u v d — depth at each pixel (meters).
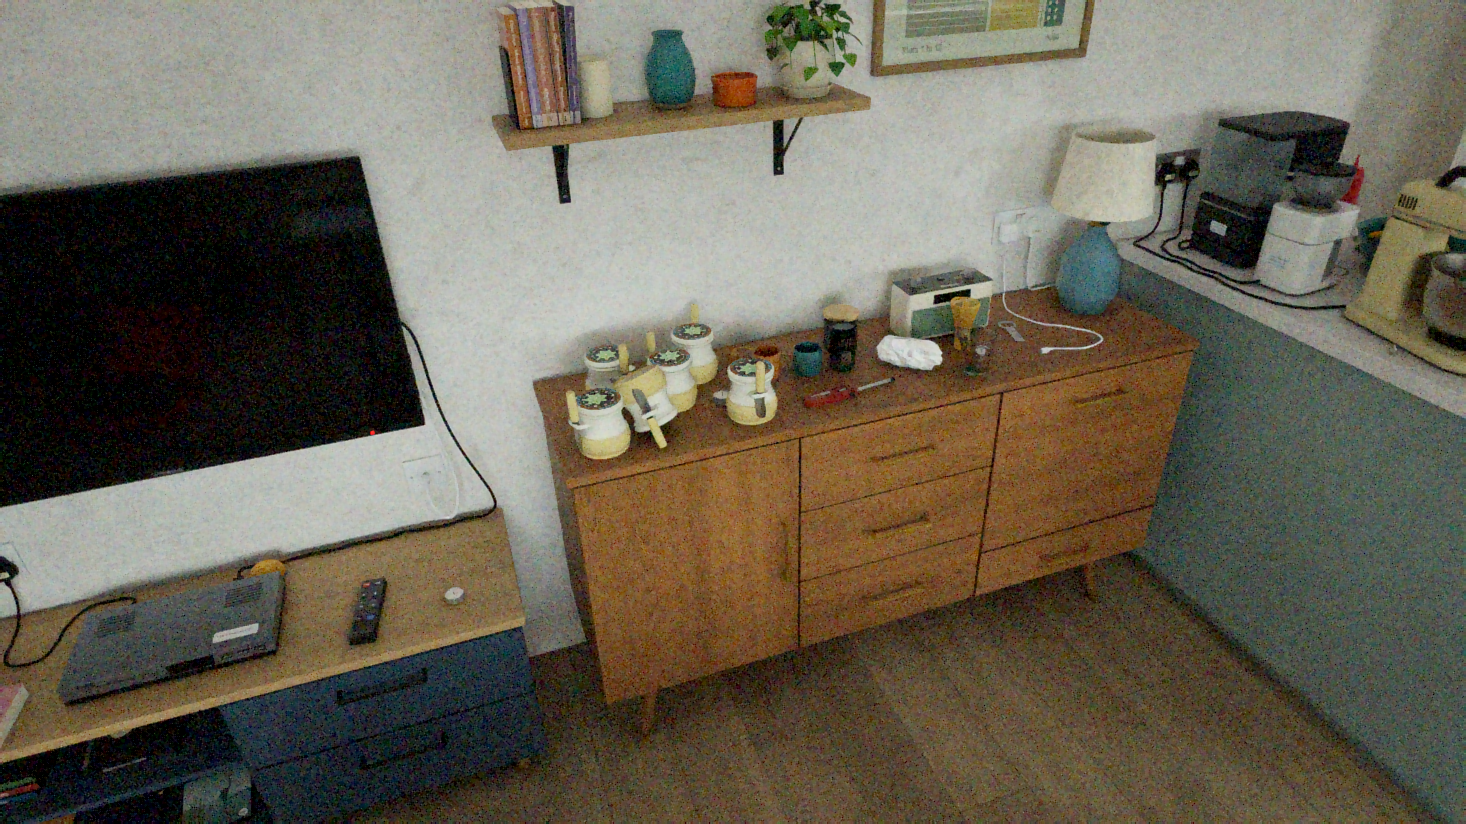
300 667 1.686
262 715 1.677
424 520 2.075
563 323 1.960
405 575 1.908
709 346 1.933
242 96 1.551
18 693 1.620
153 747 1.760
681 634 1.932
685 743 2.107
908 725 2.131
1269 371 2.049
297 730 1.722
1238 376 2.135
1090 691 2.203
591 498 1.681
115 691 1.635
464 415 1.983
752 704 2.202
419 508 2.055
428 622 1.781
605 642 1.867
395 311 1.715
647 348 1.859
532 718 1.920
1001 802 1.945
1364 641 1.955
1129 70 2.153
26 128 1.468
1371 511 1.878
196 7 1.470
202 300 1.587
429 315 1.849
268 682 1.656
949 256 2.231
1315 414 1.958
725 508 1.806
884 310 2.242
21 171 1.494
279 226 1.573
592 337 2.000
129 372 1.603
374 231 1.633
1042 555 2.233
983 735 2.099
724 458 1.744
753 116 1.677
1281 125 2.085
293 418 1.746
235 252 1.569
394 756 1.837
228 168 1.596
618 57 1.735
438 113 1.672
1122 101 2.189
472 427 2.004
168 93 1.512
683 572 1.849
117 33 1.450
